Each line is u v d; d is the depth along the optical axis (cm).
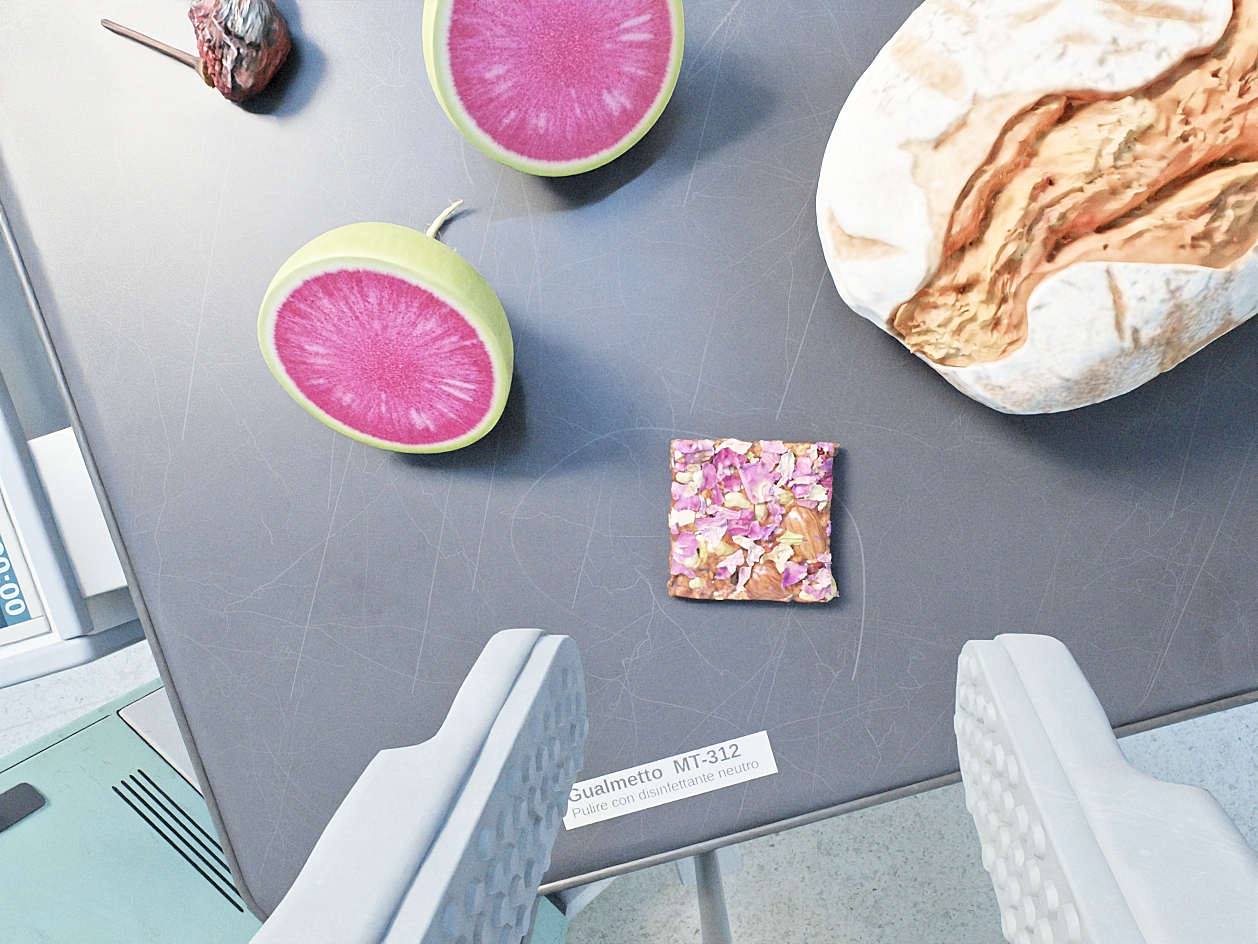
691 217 29.1
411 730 31.3
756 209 29.0
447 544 30.5
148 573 31.5
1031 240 22.6
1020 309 23.5
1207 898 5.7
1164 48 21.2
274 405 30.4
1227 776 118.4
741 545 29.3
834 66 28.4
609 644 30.6
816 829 121.8
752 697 30.6
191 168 29.7
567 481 30.1
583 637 30.6
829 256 26.3
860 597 30.0
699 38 28.5
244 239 29.9
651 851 31.9
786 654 30.4
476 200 29.4
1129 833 6.3
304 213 29.7
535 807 8.7
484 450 30.2
